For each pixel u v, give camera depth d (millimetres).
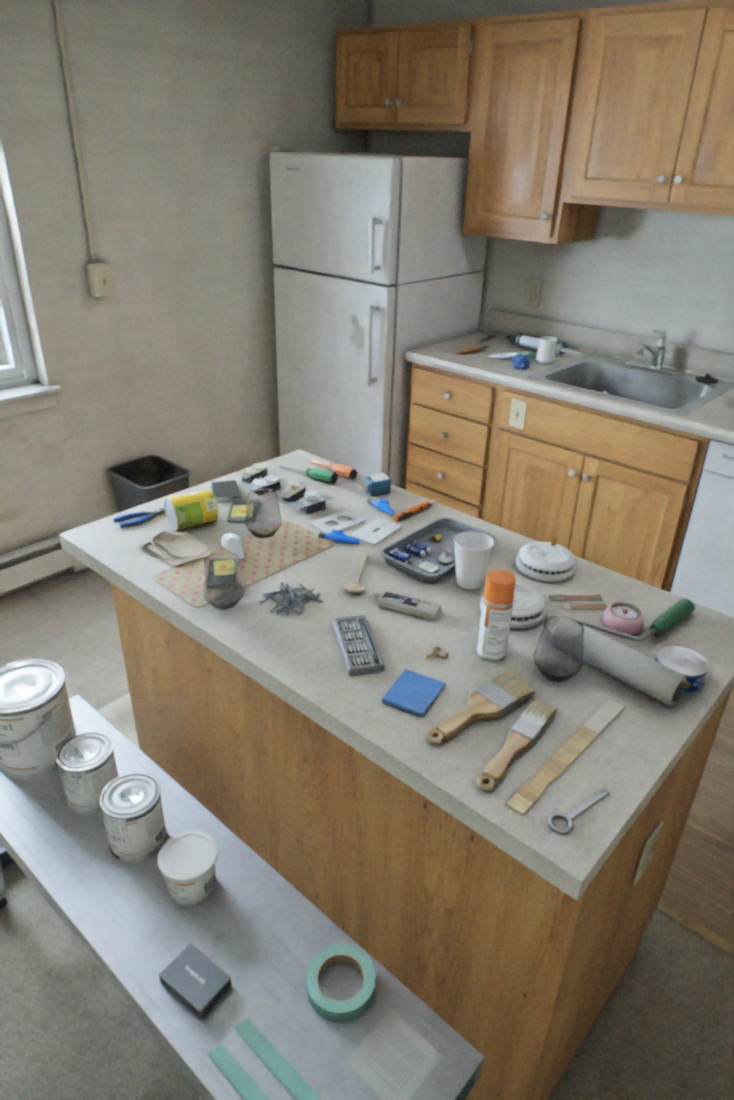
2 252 2682
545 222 2894
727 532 2548
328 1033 1136
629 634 1370
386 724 1147
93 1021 1611
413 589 1495
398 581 1520
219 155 3120
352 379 3312
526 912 1150
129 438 3265
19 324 2813
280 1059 1099
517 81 2778
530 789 1036
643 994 1699
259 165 3283
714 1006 1680
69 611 2979
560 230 2899
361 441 3411
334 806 1433
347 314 3196
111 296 2976
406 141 3552
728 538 2553
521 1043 1285
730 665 1305
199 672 1625
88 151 2716
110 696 2539
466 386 3048
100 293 2866
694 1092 1525
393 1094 1065
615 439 2688
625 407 2605
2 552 3002
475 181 3033
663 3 2396
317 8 3230
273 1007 1167
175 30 2802
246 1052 1109
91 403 3071
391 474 3463
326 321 3295
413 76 3062
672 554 2716
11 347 2827
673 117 2472
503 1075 1361
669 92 2462
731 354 2894
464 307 3442
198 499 1673
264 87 3168
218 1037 1125
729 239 2775
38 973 1699
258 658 1282
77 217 2768
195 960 1205
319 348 3384
